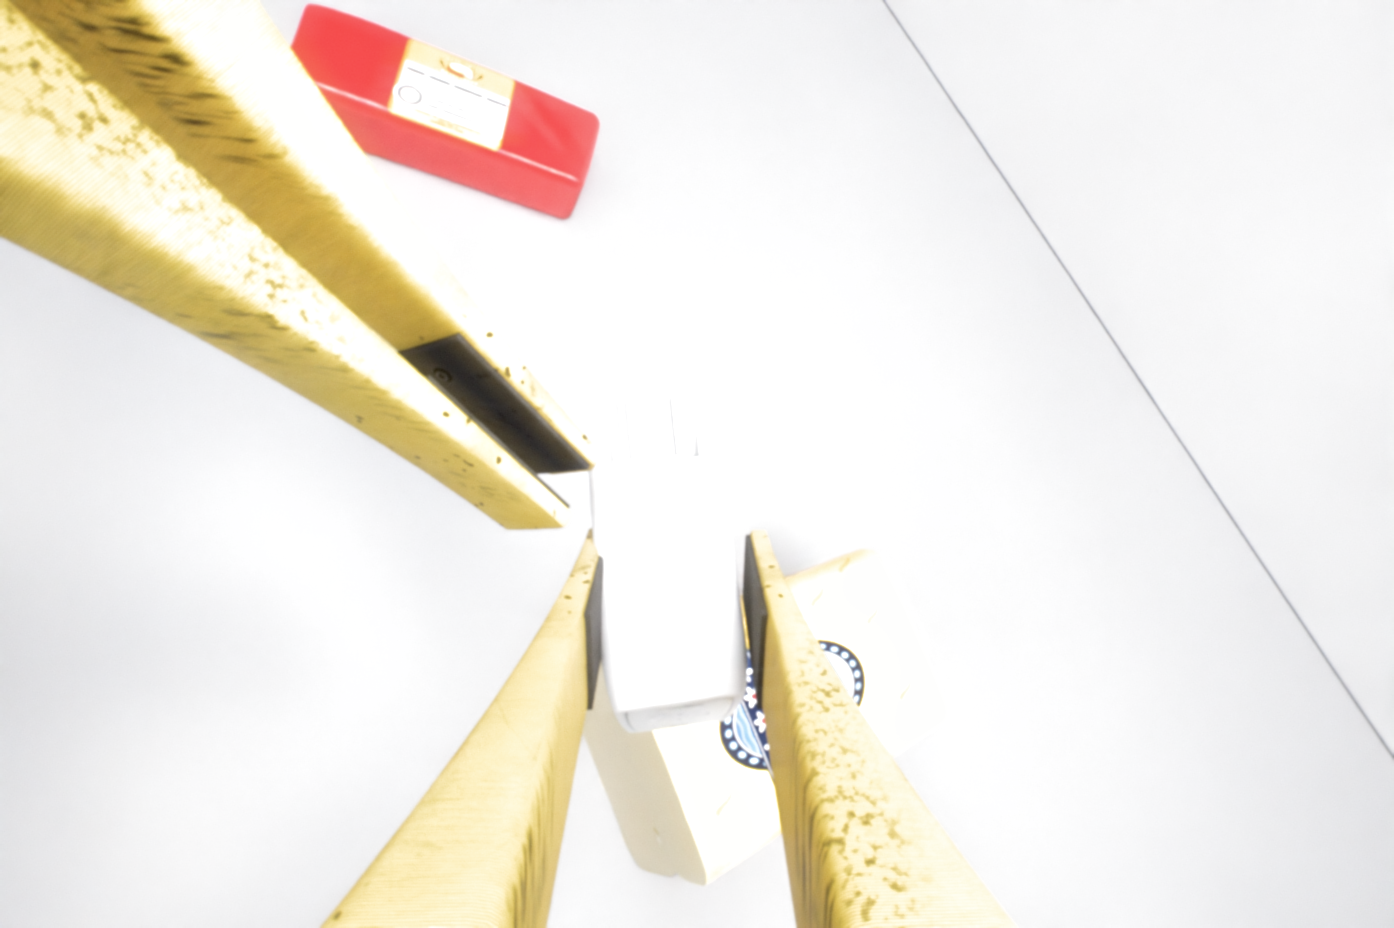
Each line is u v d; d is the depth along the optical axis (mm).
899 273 631
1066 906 487
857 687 361
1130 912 508
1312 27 541
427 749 360
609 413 466
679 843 320
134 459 348
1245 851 575
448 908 72
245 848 318
